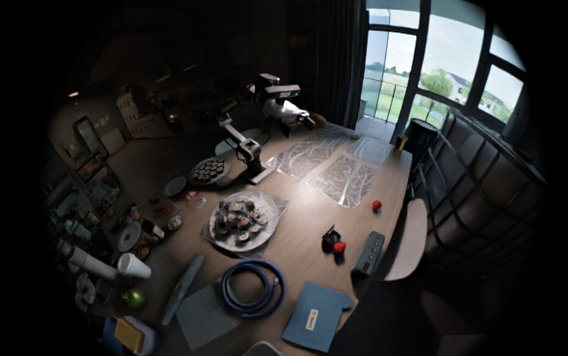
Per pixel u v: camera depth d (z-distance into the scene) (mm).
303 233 527
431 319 545
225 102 548
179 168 2151
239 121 2623
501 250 316
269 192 689
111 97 2787
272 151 964
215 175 758
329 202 634
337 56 1776
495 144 284
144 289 297
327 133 1161
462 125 612
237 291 365
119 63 1934
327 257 452
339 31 1492
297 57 2047
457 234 512
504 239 290
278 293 367
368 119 3661
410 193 1297
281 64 1816
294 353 227
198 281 372
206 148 2613
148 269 348
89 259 159
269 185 724
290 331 272
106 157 2941
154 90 2746
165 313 238
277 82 424
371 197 643
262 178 746
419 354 368
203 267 413
